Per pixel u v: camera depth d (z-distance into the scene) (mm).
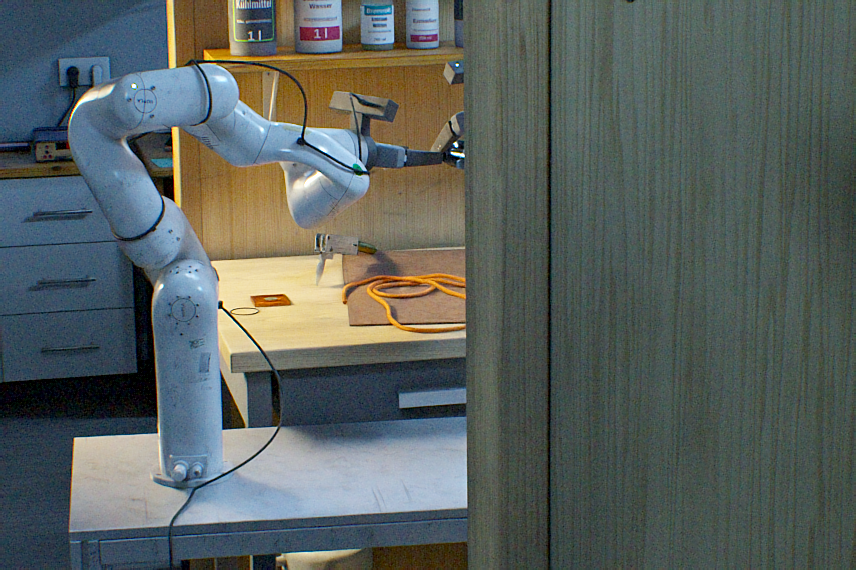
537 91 1516
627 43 1526
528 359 1560
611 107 1535
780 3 1545
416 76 4011
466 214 1628
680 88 1543
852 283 1608
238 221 4000
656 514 1616
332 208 3175
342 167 3138
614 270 1564
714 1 1533
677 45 1535
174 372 3073
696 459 1613
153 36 6512
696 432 1608
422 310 3579
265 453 3251
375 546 2995
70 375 6230
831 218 1592
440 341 3411
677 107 1545
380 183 4043
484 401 1607
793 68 1558
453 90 4033
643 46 1529
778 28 1549
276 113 3969
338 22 3827
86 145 3027
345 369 3424
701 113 1551
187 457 3097
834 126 1576
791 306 1601
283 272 3891
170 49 3965
